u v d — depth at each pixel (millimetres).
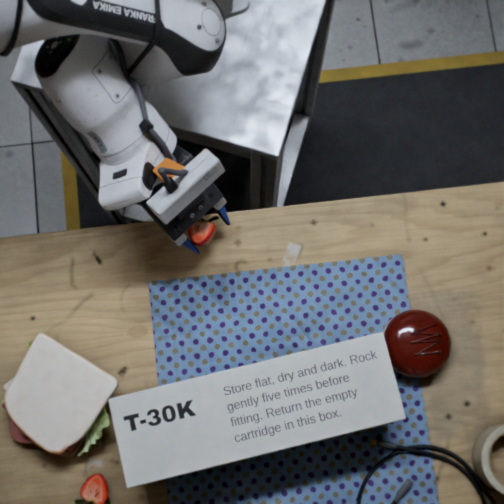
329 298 1113
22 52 1149
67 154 1463
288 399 966
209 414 964
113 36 852
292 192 2043
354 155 2058
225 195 2043
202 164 897
